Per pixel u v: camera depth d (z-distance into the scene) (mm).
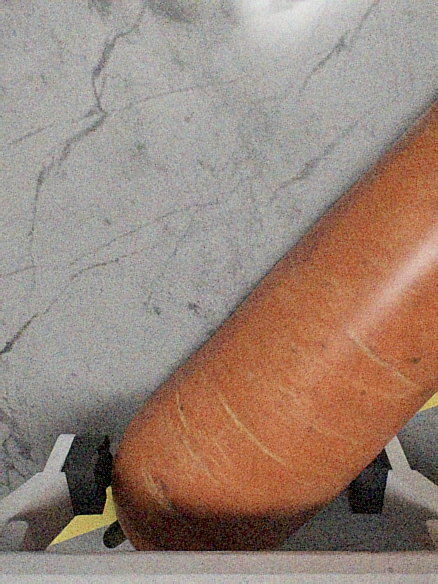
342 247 108
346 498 193
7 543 119
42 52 145
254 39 131
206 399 126
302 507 128
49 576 103
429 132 100
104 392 198
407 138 106
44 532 138
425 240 98
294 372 112
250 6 128
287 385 113
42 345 194
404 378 108
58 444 150
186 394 132
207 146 146
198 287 167
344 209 113
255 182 147
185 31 134
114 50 140
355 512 146
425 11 120
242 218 153
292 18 127
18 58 147
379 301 102
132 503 140
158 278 169
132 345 184
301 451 117
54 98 150
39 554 108
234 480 123
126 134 150
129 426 154
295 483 122
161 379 188
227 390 122
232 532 131
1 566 105
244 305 132
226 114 141
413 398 113
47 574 103
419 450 175
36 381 204
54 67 146
